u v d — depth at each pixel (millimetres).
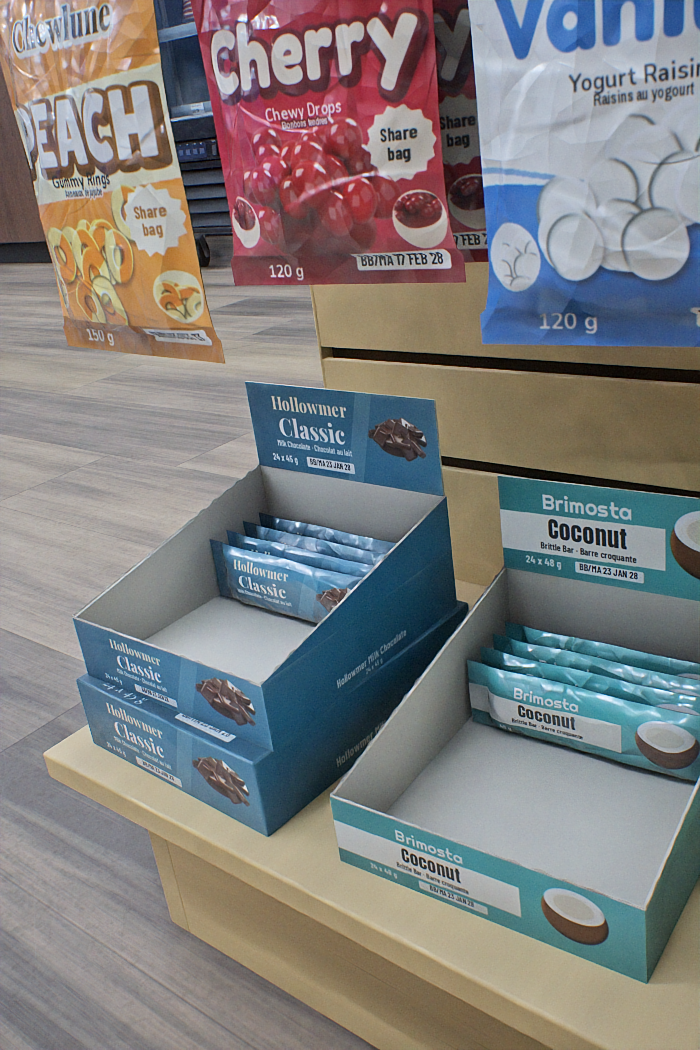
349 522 648
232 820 531
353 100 403
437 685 547
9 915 701
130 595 612
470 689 571
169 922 675
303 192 432
